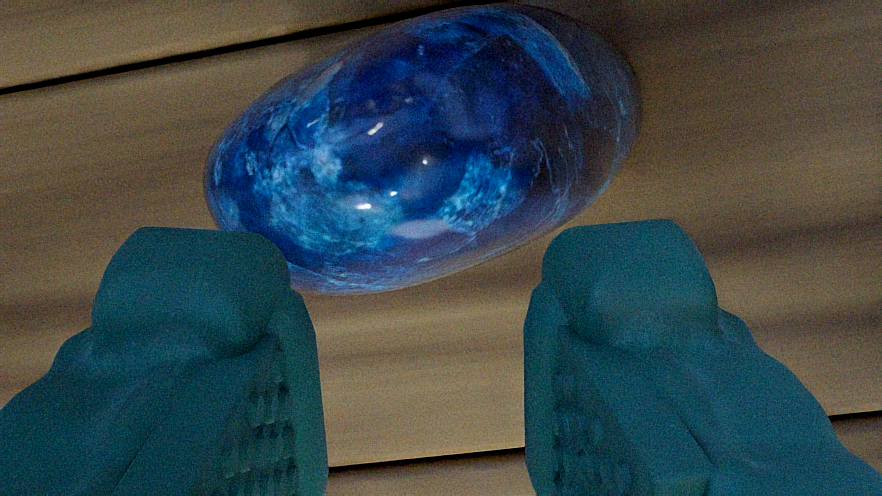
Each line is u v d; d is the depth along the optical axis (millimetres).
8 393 304
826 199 255
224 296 125
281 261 135
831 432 128
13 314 298
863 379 264
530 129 195
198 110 275
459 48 189
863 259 257
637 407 124
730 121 255
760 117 253
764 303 264
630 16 253
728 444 123
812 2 246
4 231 292
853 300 260
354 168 177
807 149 253
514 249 218
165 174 281
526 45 201
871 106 249
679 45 252
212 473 114
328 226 181
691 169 259
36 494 110
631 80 242
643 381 128
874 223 255
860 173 253
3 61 281
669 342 135
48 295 295
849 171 253
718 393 130
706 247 263
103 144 282
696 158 258
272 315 132
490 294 274
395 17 276
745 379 133
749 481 116
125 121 279
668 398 126
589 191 220
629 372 130
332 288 200
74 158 284
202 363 125
